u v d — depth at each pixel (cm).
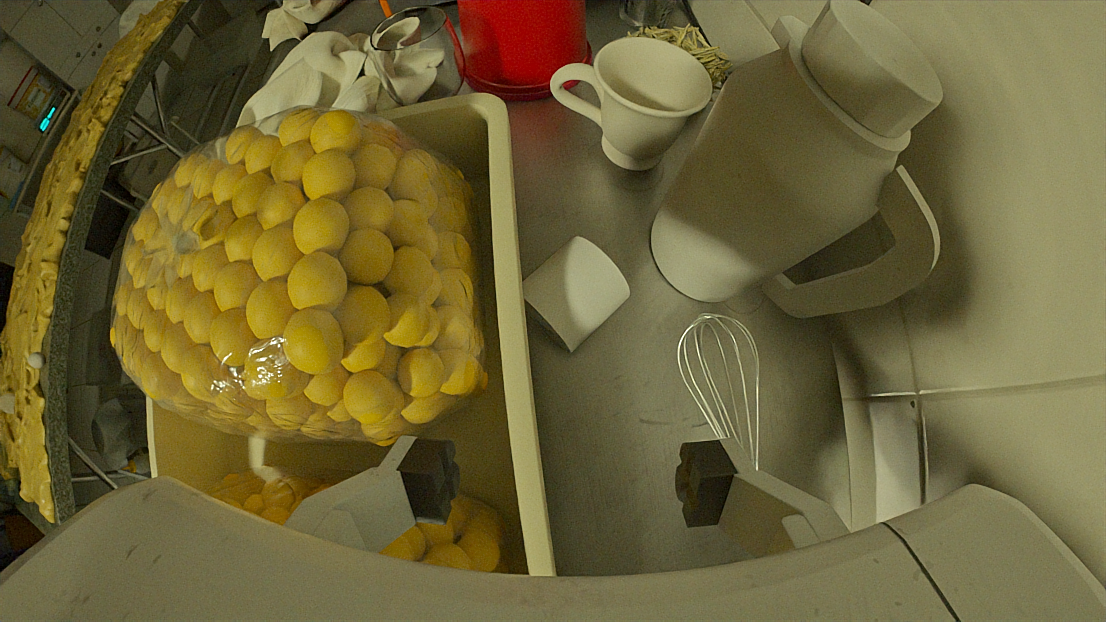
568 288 26.0
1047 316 9.5
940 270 18.9
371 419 16.7
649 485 29.3
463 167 32.2
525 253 33.5
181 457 20.8
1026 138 8.8
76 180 37.6
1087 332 6.4
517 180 35.2
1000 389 13.5
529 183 35.1
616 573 27.4
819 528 5.1
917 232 12.3
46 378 28.9
